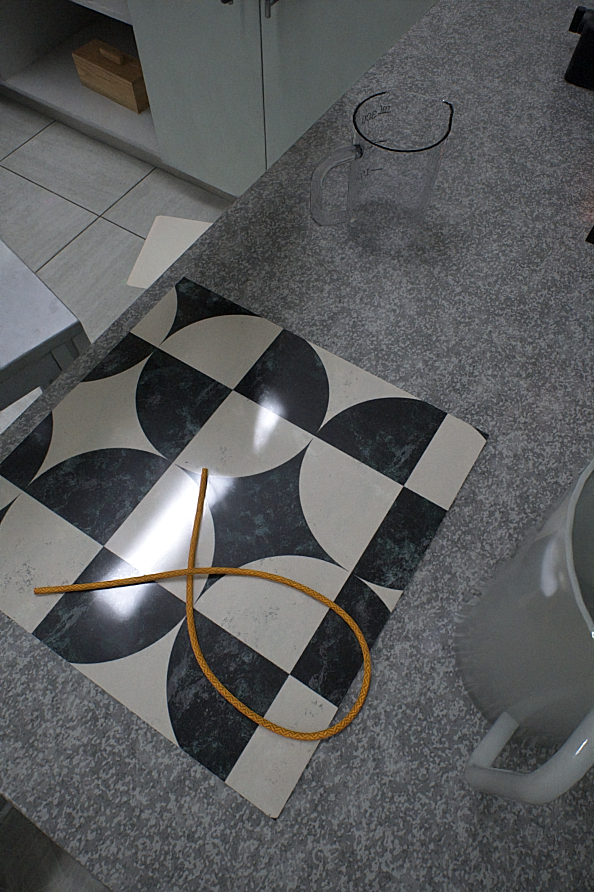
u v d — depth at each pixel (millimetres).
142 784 344
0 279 605
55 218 1805
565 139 627
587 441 454
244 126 1485
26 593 393
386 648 381
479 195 584
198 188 1875
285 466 439
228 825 335
